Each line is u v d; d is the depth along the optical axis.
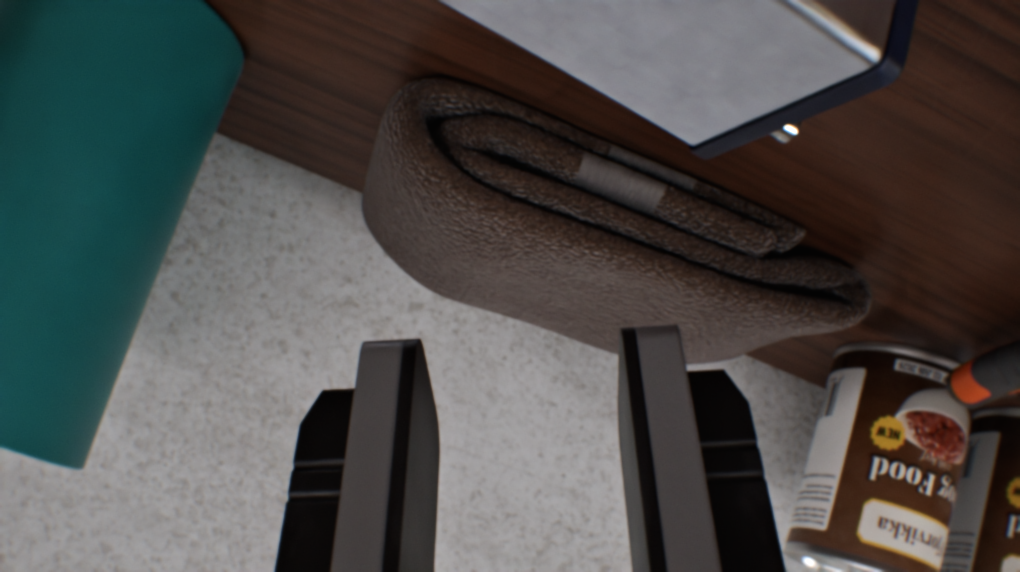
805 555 0.474
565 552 0.523
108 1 0.324
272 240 0.510
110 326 0.332
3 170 0.302
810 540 0.438
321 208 0.520
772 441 0.569
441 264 0.413
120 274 0.331
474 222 0.352
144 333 0.483
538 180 0.343
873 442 0.436
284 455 0.492
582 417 0.539
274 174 0.516
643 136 0.341
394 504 0.093
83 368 0.322
